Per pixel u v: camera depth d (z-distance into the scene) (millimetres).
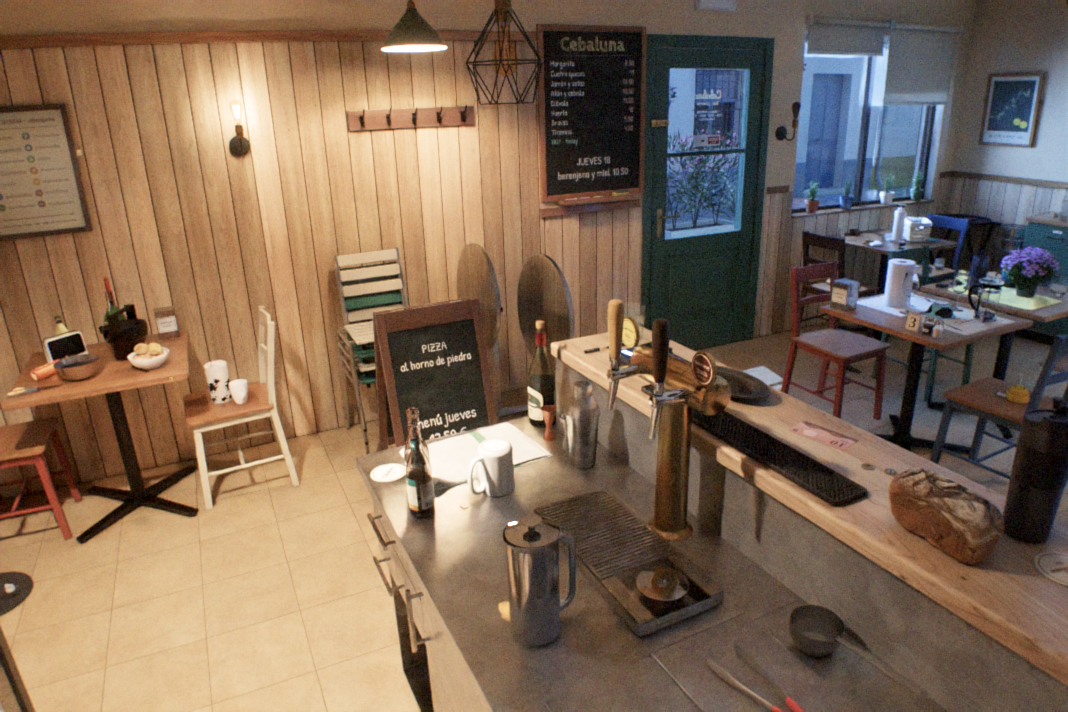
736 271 5092
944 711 1034
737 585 1338
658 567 1345
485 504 1640
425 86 3709
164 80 3167
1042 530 1057
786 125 4882
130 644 2425
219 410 3235
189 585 2737
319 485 3459
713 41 4399
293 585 2730
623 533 1507
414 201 3871
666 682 1110
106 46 3025
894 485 1111
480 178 4002
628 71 4197
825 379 4260
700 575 1326
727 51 4483
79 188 3124
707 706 1054
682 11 4251
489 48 3798
